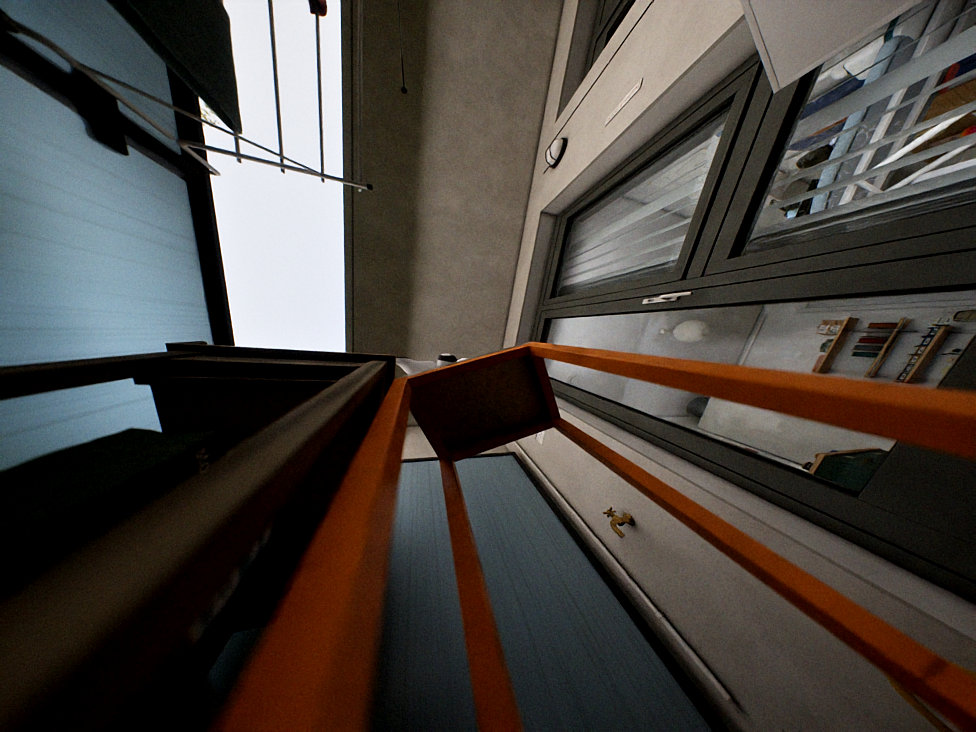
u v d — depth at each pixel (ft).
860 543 1.872
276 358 1.852
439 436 2.187
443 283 7.454
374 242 6.644
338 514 0.540
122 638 0.226
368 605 0.389
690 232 3.259
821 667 1.705
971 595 1.496
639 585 3.048
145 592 0.254
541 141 6.774
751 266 2.625
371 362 1.916
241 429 1.647
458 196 6.830
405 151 6.203
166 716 0.283
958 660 1.292
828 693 1.670
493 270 7.731
